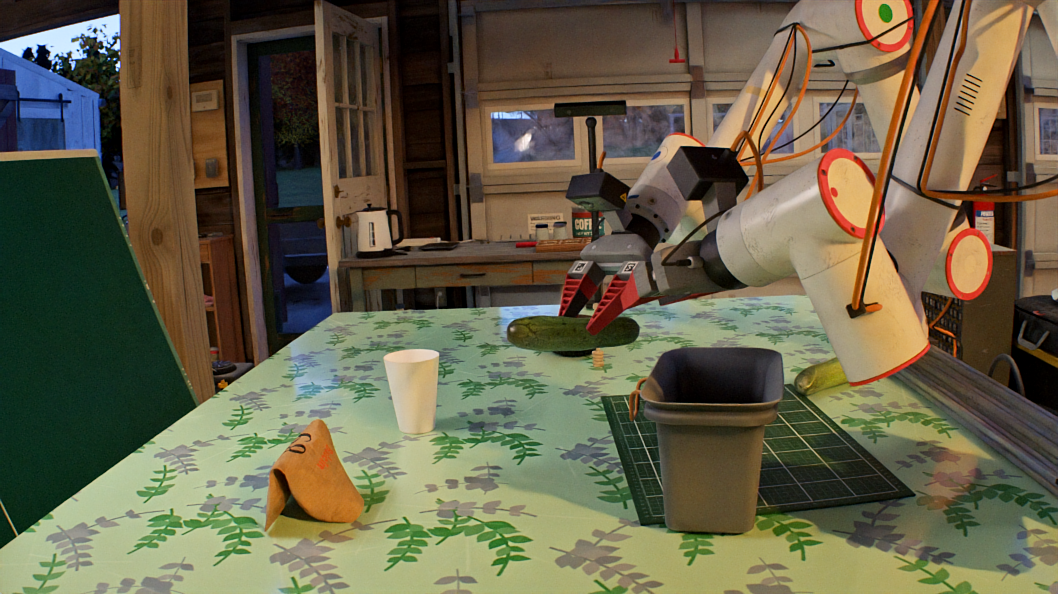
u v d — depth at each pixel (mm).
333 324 1916
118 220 1836
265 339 5087
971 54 641
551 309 1976
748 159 1214
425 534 794
